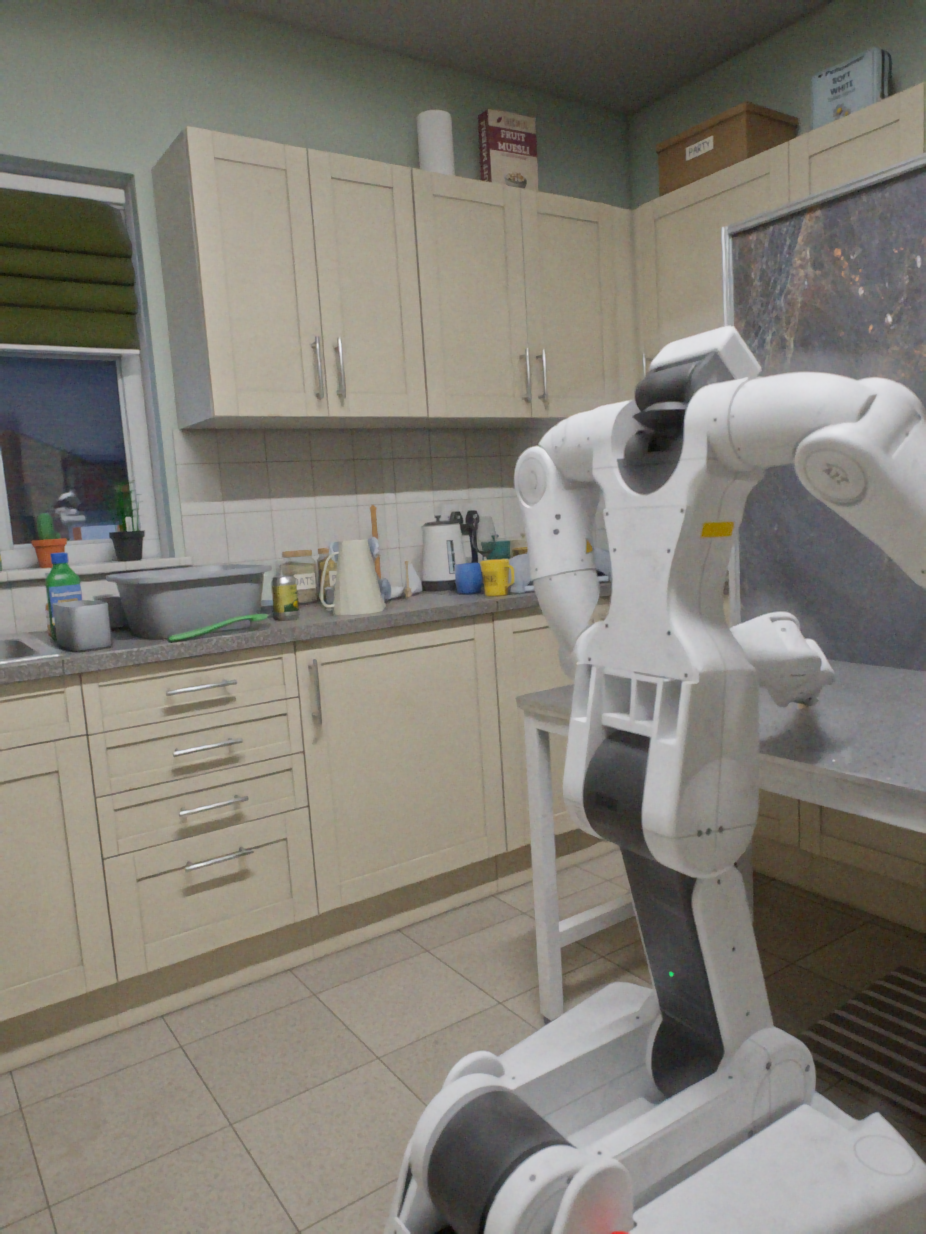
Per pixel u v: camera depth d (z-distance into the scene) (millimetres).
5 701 1849
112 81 2416
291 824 2229
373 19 2675
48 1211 1548
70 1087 1889
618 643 1106
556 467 1229
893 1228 999
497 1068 1158
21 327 2358
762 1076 1118
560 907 2581
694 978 1128
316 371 2469
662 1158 1029
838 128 2440
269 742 2187
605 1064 1199
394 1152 1637
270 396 2400
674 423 1058
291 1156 1644
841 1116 1201
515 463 3273
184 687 2058
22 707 1868
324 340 2476
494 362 2813
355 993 2188
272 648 2167
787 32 2873
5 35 2267
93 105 2394
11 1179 1630
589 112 3357
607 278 3045
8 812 1867
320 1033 2029
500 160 2921
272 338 2397
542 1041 1318
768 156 2627
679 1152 1044
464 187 2696
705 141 2835
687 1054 1181
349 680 2299
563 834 2829
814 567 2102
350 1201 1527
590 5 2674
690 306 2941
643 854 1076
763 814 2612
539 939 1983
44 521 2403
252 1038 2026
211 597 2121
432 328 2669
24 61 2295
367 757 2346
